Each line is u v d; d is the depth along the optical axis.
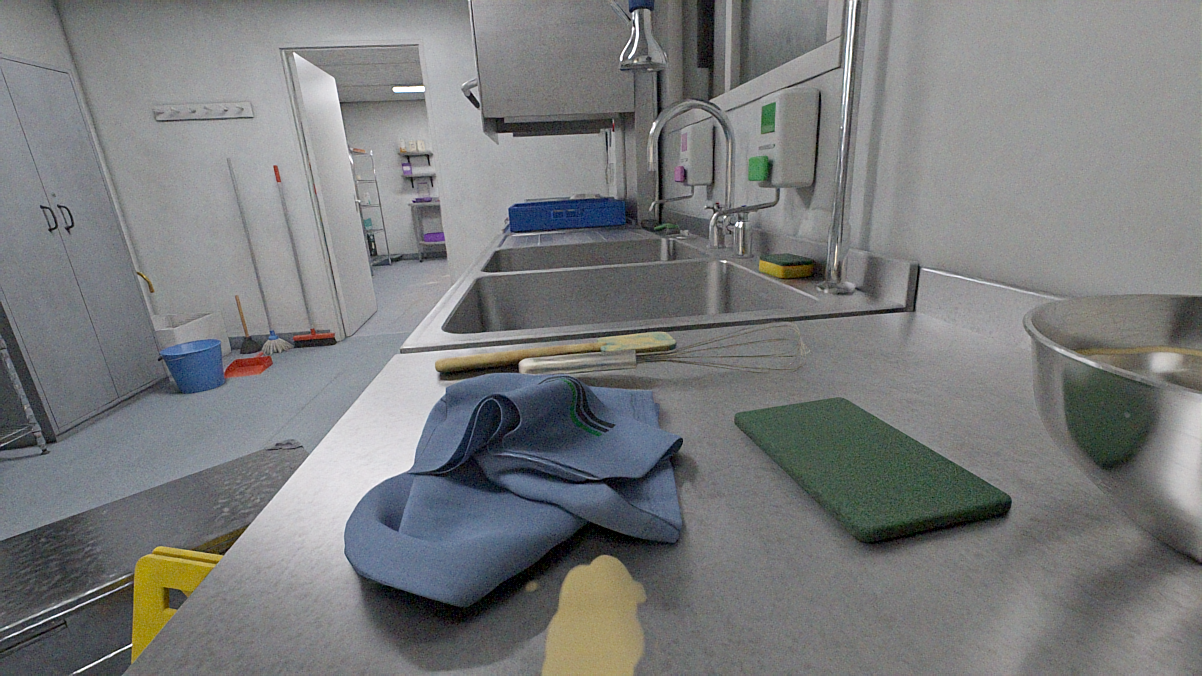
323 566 0.274
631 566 0.263
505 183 3.756
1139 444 0.222
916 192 0.693
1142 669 0.197
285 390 2.997
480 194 3.757
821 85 0.899
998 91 0.558
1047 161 0.511
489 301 1.140
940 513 0.277
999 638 0.213
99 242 2.799
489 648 0.221
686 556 0.268
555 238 1.860
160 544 1.152
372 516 0.279
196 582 0.703
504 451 0.318
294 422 2.566
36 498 2.012
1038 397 0.286
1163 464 0.216
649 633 0.224
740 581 0.250
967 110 0.600
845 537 0.275
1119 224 0.451
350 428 0.434
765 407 0.432
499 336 0.661
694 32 1.846
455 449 0.338
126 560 1.106
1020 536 0.269
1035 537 0.268
